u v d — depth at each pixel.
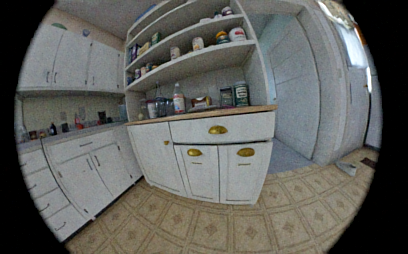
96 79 0.534
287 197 0.329
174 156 0.484
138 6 0.473
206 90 0.648
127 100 0.637
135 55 0.561
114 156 0.556
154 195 0.623
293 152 0.782
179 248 0.188
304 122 0.644
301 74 0.572
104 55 0.560
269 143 0.300
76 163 0.227
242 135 0.337
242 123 0.330
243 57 0.413
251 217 0.323
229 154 0.378
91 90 0.501
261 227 0.227
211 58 0.428
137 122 0.531
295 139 0.806
